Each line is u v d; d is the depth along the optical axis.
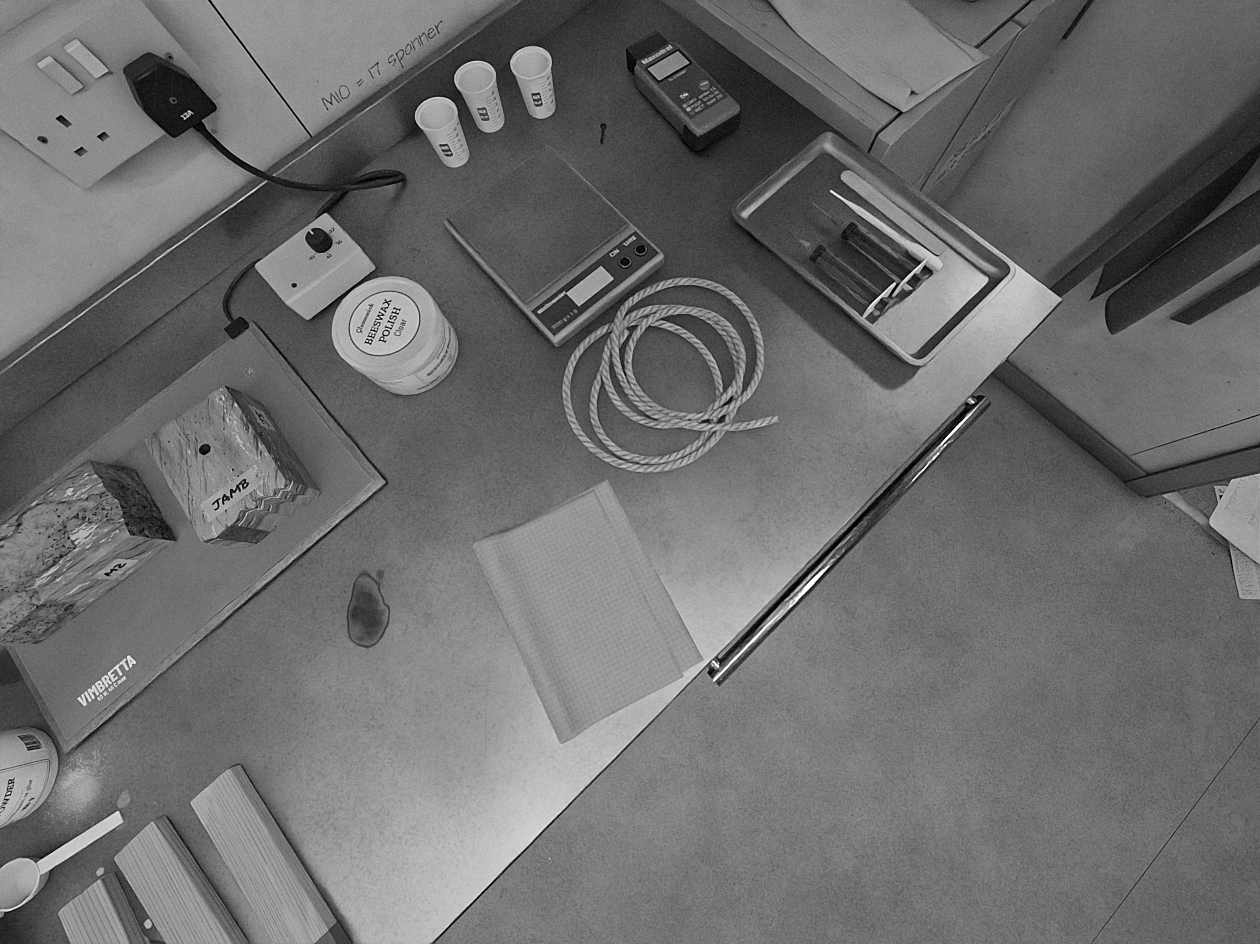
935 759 1.261
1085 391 1.322
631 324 0.574
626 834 1.246
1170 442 1.246
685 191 0.622
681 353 0.570
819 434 0.541
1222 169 0.733
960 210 1.239
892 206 0.599
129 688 0.497
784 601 0.544
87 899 0.447
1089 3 0.803
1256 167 0.688
